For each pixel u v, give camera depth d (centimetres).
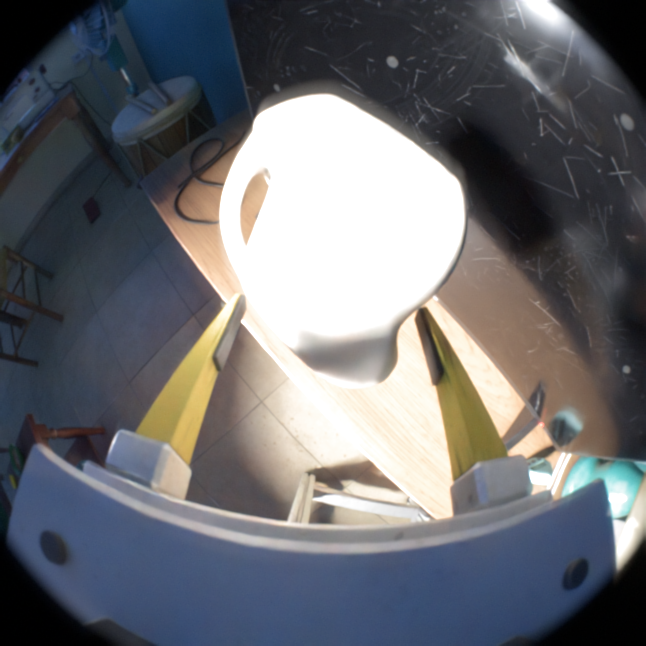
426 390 37.0
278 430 84.5
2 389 84.3
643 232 6.5
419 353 38.3
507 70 7.7
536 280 18.1
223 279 41.6
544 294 18.1
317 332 7.8
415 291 7.7
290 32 15.0
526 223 15.5
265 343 39.1
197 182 47.2
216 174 47.5
